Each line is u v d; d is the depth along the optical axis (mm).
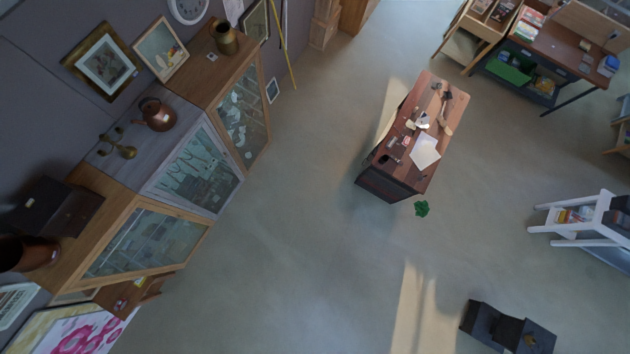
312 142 3585
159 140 1597
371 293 3188
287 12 2833
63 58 1170
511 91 4117
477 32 3445
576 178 3854
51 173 1409
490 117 3963
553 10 3572
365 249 3308
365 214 3416
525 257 3488
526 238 3554
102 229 1447
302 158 3516
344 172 3526
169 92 1678
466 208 3573
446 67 4106
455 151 3766
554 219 3352
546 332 2495
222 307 2994
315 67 3875
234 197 3304
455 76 4082
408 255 3343
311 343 2994
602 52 3347
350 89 3843
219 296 3018
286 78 3783
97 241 1430
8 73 1028
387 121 3776
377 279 3235
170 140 1604
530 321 2505
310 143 3579
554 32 3356
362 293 3178
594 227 2740
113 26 1289
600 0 4805
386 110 3817
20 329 1782
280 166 3460
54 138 1323
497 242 3500
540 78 3872
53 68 1156
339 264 3233
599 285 3495
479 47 4266
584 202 3056
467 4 3595
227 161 2484
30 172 1307
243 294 3047
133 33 1400
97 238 1434
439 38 4230
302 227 3297
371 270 3253
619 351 3311
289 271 3157
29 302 1757
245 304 3024
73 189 1257
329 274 3194
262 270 3130
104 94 1415
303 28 3475
